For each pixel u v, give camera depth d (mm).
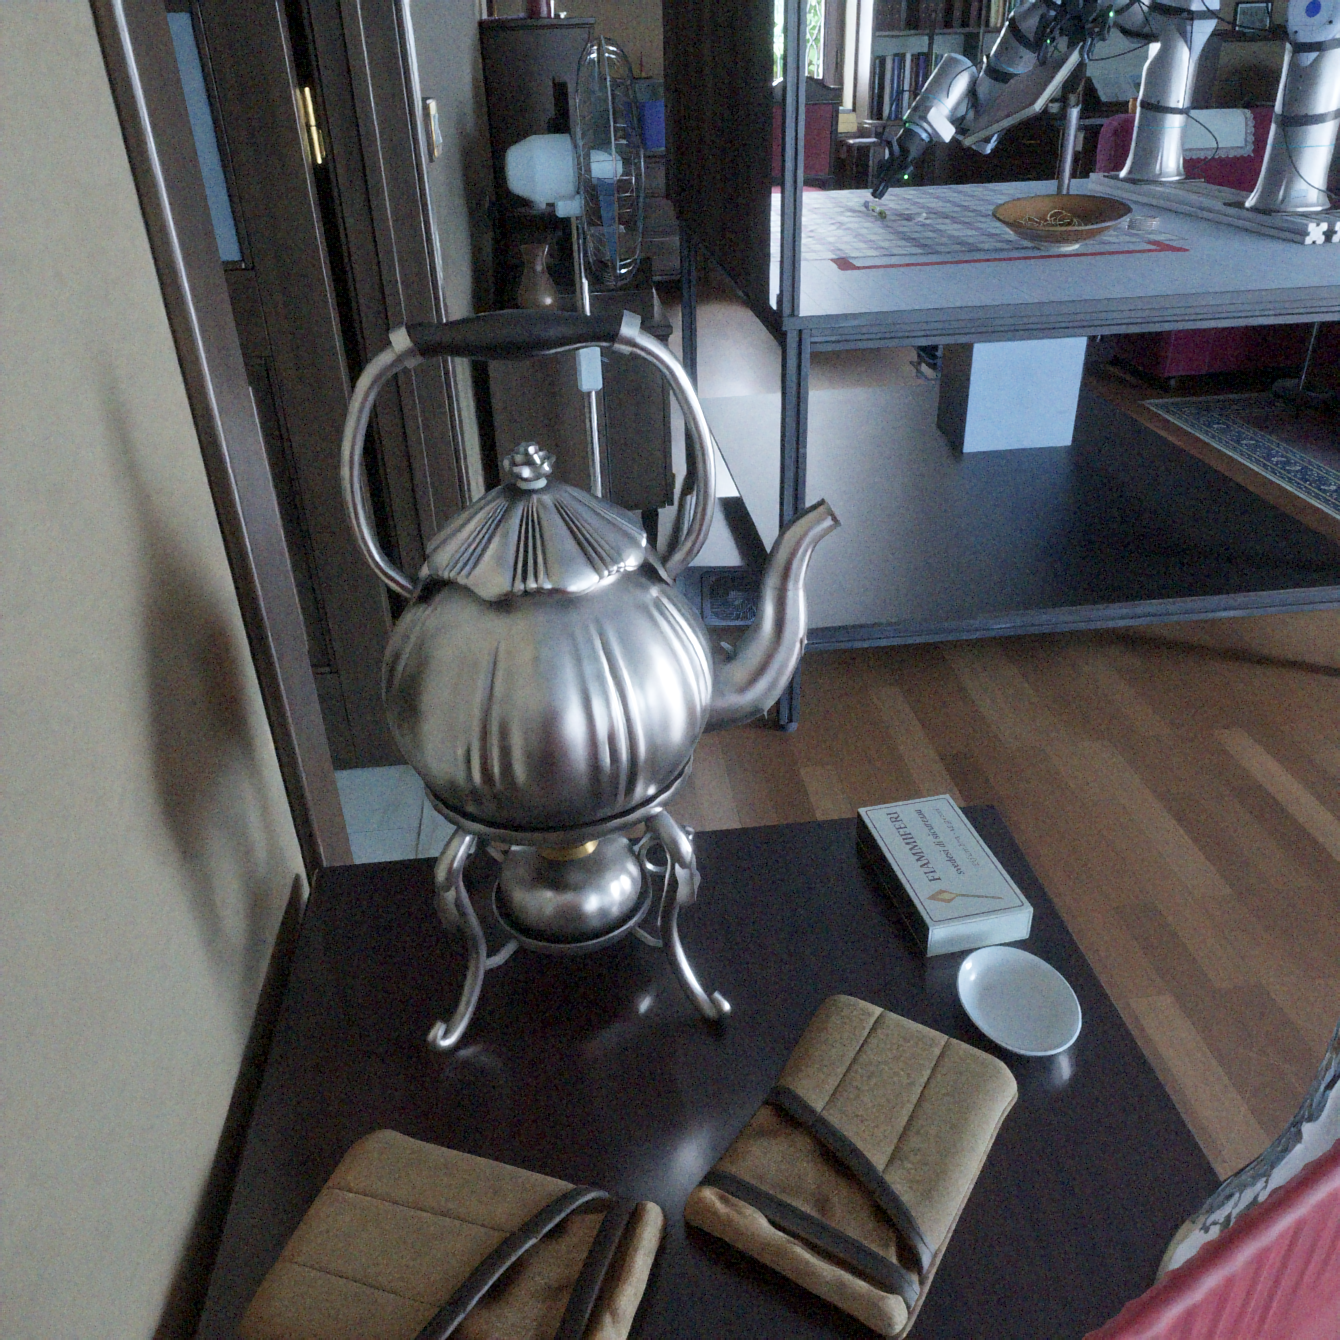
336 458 1830
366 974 622
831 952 625
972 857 660
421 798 2052
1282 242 2240
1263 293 1863
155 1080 466
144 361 519
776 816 1969
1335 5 2119
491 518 493
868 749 2144
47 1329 365
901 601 2180
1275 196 2314
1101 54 6171
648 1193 498
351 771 2136
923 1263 452
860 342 1841
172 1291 466
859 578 2278
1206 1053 1486
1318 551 2319
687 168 2598
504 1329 433
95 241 475
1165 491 2644
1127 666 2388
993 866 652
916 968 613
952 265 2140
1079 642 2487
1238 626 2528
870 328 1831
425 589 522
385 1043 579
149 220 532
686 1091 546
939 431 3096
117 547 471
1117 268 2059
